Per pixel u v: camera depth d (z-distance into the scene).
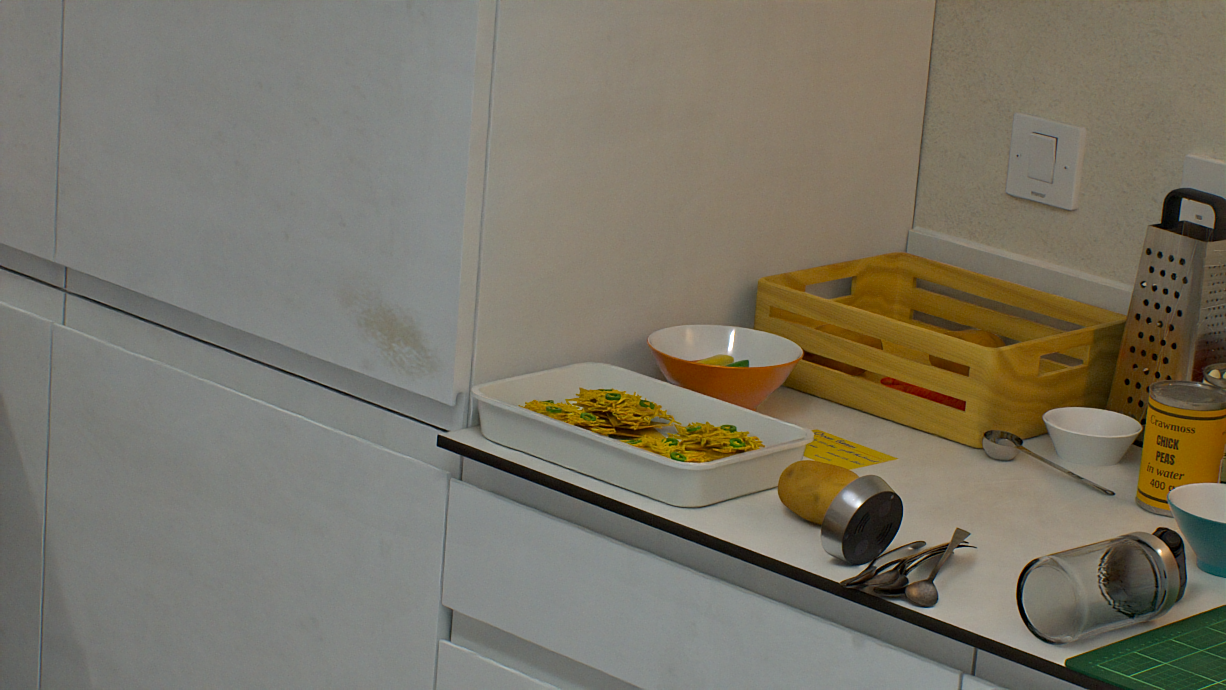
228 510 3.413
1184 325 3.238
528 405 3.155
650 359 3.348
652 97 3.258
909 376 3.279
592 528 3.081
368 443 3.253
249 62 3.293
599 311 3.277
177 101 3.377
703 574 2.974
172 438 3.459
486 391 3.159
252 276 3.335
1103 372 3.347
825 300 3.340
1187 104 3.344
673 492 2.990
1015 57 3.481
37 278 3.604
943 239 3.564
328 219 3.246
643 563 3.020
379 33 3.160
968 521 3.024
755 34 3.344
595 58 3.187
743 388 3.224
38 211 3.561
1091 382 3.336
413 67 3.135
